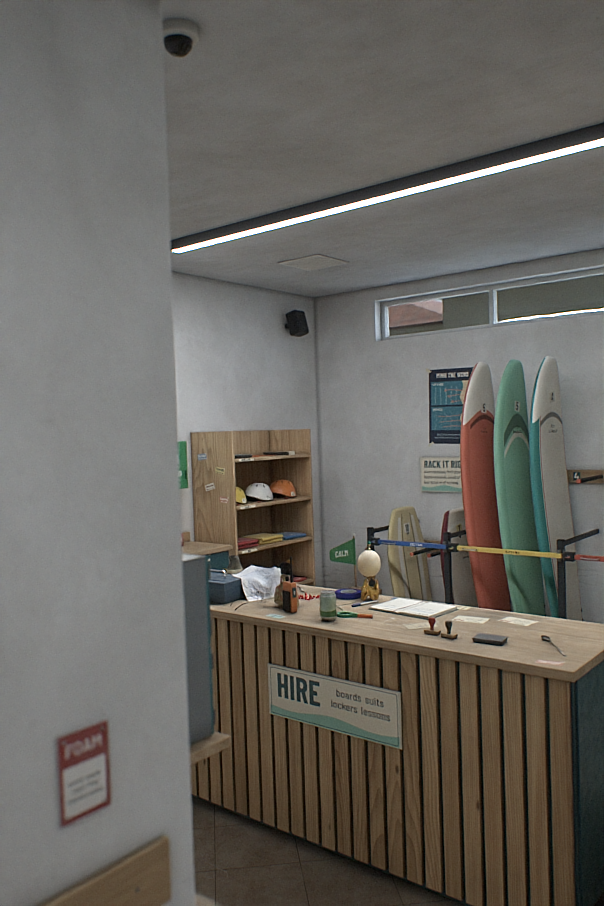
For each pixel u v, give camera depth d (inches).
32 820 48.40
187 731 58.57
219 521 218.50
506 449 206.35
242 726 129.81
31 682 48.40
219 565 209.42
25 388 48.21
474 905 103.71
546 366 202.01
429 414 243.96
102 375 52.73
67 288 50.62
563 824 95.43
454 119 117.46
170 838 57.19
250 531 243.85
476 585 210.99
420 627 115.37
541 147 127.03
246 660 128.54
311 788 120.84
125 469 54.19
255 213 164.25
